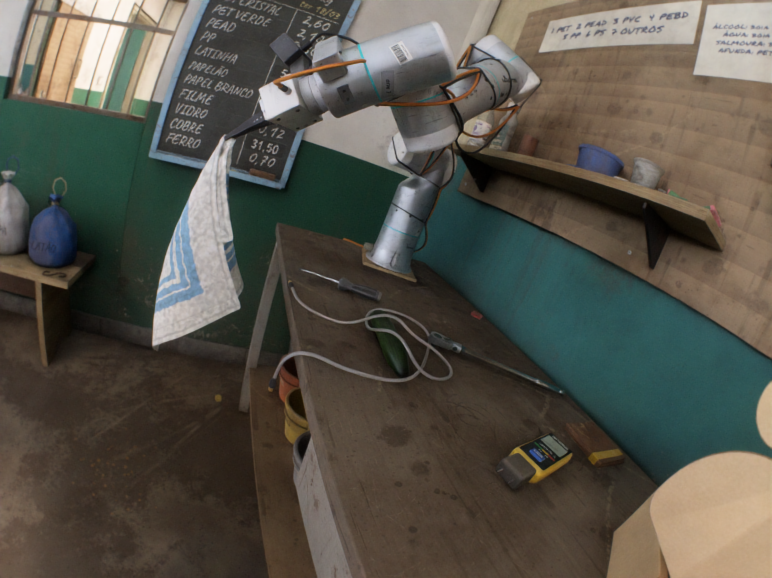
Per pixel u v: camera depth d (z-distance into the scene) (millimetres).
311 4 1094
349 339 631
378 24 1230
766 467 141
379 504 321
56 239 917
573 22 870
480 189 1196
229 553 808
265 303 1251
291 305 665
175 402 1276
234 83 1151
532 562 290
